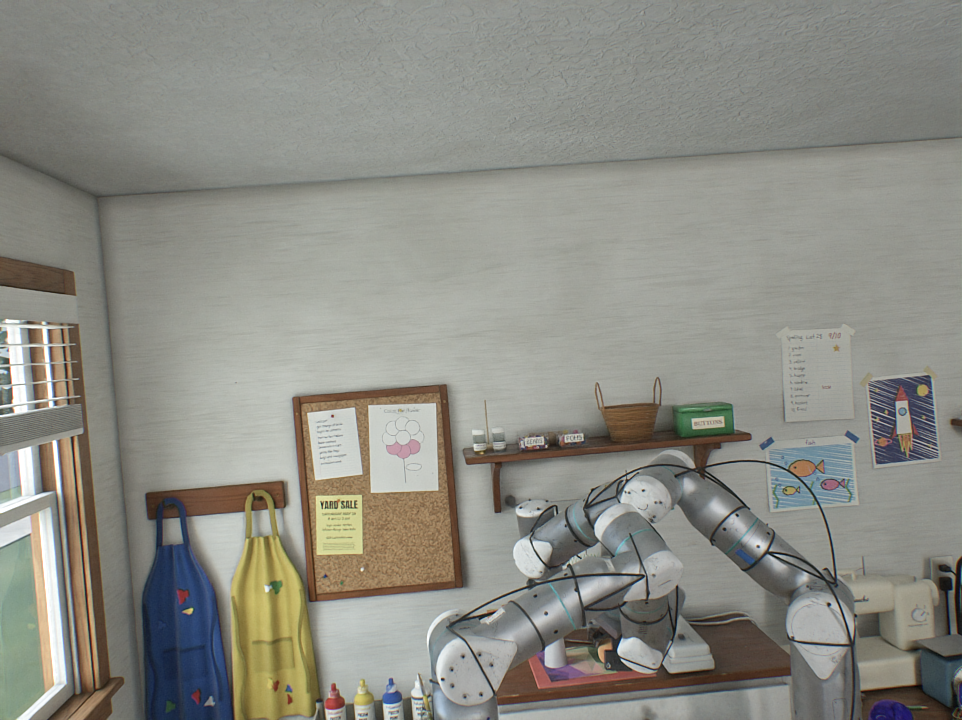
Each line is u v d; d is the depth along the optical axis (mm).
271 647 2415
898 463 2546
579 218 2484
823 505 2537
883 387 2541
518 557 2001
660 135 2188
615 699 2108
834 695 1567
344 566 2452
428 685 2484
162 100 1571
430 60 1468
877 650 2336
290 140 1939
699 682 2086
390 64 1472
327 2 1190
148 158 2002
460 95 1691
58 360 2100
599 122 2001
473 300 2471
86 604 2116
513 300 2477
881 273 2536
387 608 2473
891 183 2533
